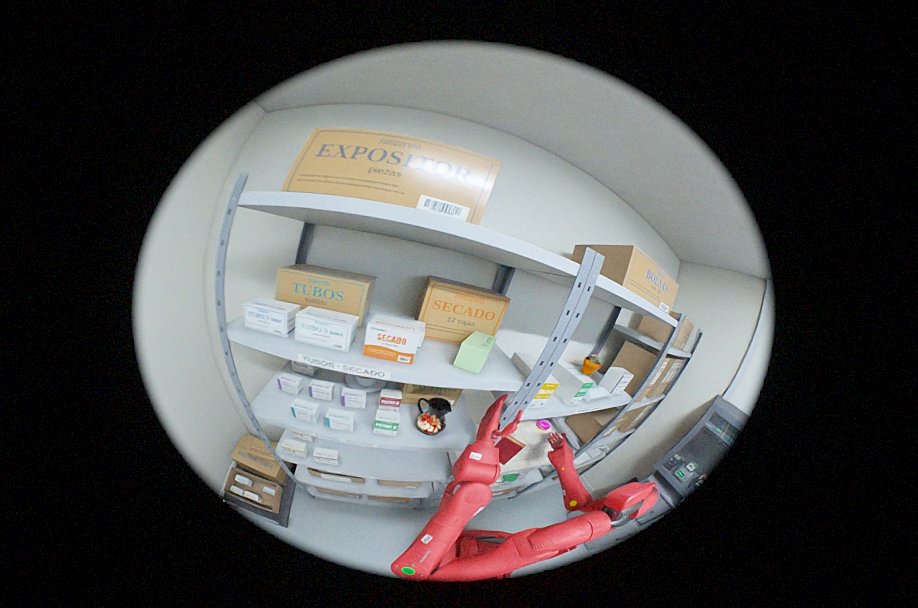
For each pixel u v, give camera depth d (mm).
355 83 261
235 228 517
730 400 387
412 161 305
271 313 349
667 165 320
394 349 422
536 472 1018
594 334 1045
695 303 900
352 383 718
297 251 597
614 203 782
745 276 426
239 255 566
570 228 795
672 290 552
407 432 563
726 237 383
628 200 750
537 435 1047
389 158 293
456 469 360
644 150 328
